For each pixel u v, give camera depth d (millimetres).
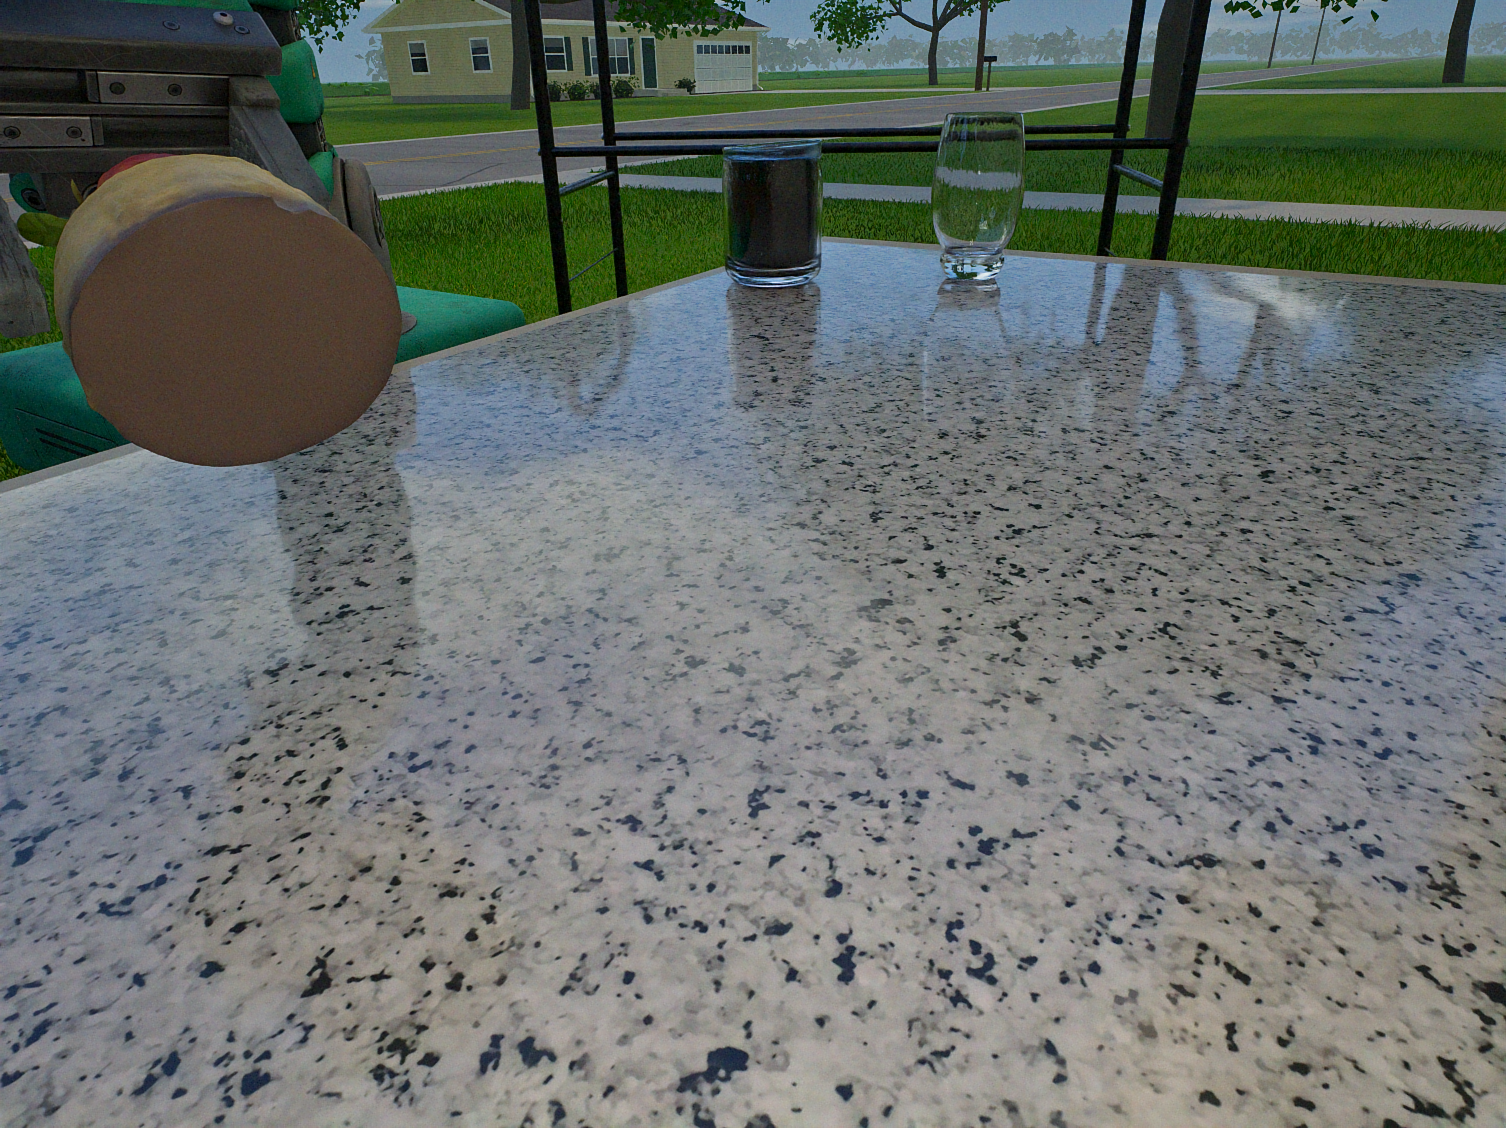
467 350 703
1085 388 585
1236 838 244
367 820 257
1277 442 495
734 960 214
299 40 706
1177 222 6115
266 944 221
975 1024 198
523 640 338
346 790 268
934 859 240
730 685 310
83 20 283
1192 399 561
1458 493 433
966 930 220
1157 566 377
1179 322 727
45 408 714
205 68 304
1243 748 276
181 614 360
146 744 289
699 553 396
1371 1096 183
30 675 325
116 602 369
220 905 232
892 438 513
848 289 863
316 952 219
